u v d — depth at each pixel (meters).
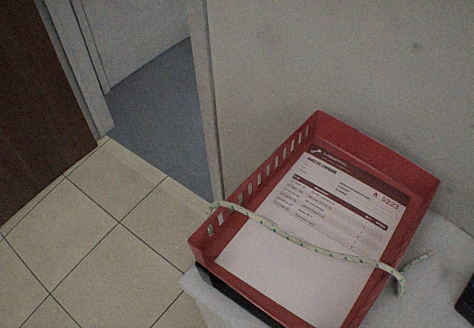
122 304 1.373
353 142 0.619
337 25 0.507
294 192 0.602
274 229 0.505
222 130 0.960
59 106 1.436
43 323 1.324
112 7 1.657
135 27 1.881
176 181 1.668
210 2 0.626
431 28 0.408
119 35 1.826
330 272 0.530
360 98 0.594
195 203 1.605
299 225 0.570
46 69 1.262
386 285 0.590
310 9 0.513
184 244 1.504
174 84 2.032
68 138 1.594
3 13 0.978
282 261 0.540
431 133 0.544
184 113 1.899
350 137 0.615
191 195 1.627
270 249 0.550
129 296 1.390
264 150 0.907
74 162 1.720
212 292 0.590
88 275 1.435
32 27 1.091
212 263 0.541
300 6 0.519
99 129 1.764
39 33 1.130
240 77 0.753
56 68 1.297
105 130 1.821
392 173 0.606
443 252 0.618
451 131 0.512
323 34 0.538
